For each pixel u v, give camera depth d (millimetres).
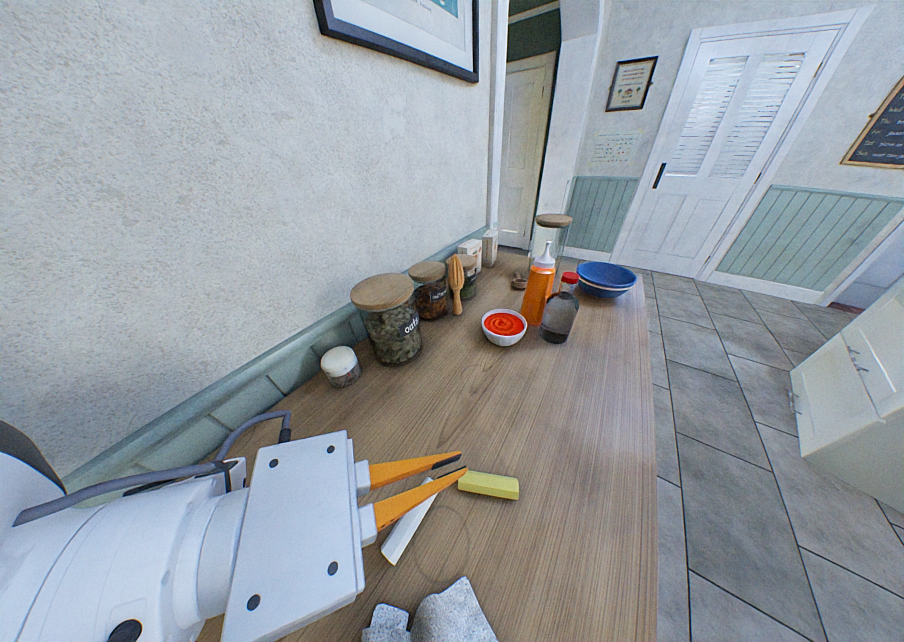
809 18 1158
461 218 757
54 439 205
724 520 805
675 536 790
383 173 455
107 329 221
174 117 216
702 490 893
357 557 139
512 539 232
